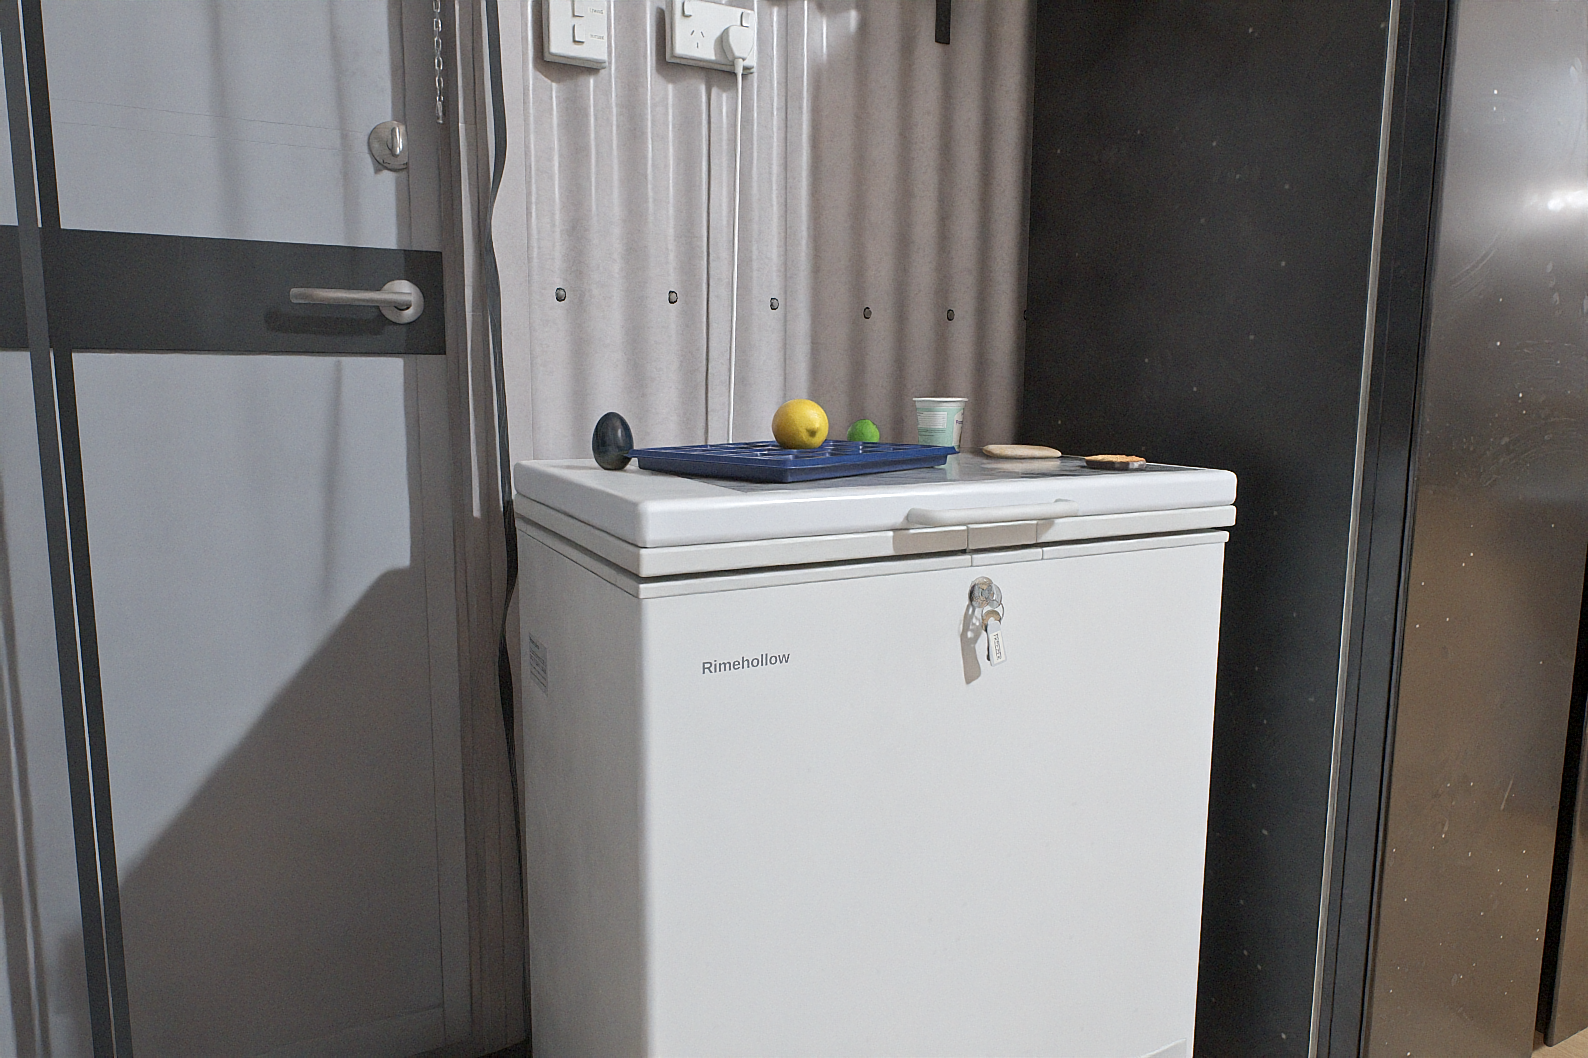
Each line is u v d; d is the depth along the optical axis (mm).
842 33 1425
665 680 831
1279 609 1216
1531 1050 1327
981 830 1009
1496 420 1118
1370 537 1111
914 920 983
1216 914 1324
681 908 863
